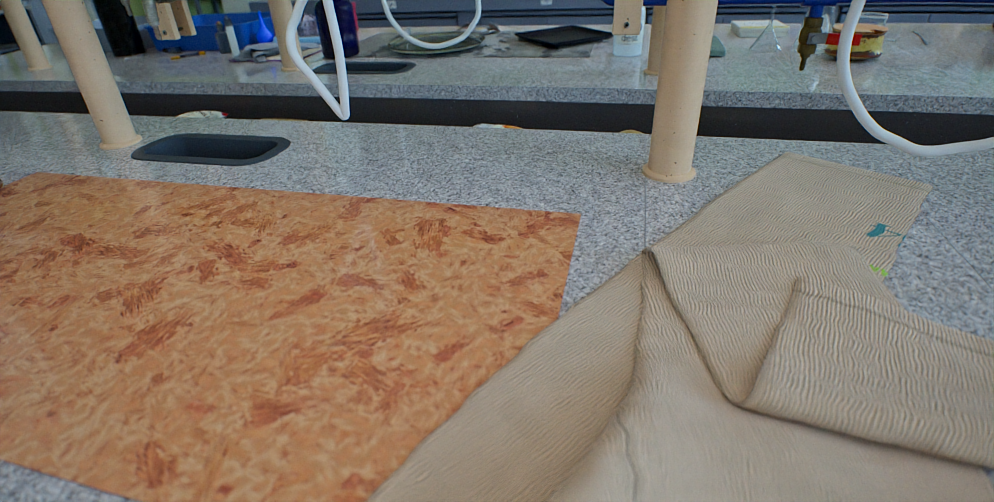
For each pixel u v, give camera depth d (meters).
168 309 0.488
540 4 2.752
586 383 0.380
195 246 0.589
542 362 0.398
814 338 0.391
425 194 0.679
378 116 1.242
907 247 0.514
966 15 2.309
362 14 3.080
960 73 1.035
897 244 0.515
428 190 0.689
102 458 0.347
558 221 0.593
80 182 0.776
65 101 1.486
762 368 0.354
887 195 0.601
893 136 0.592
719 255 0.488
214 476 0.331
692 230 0.558
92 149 0.915
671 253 0.490
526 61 1.320
